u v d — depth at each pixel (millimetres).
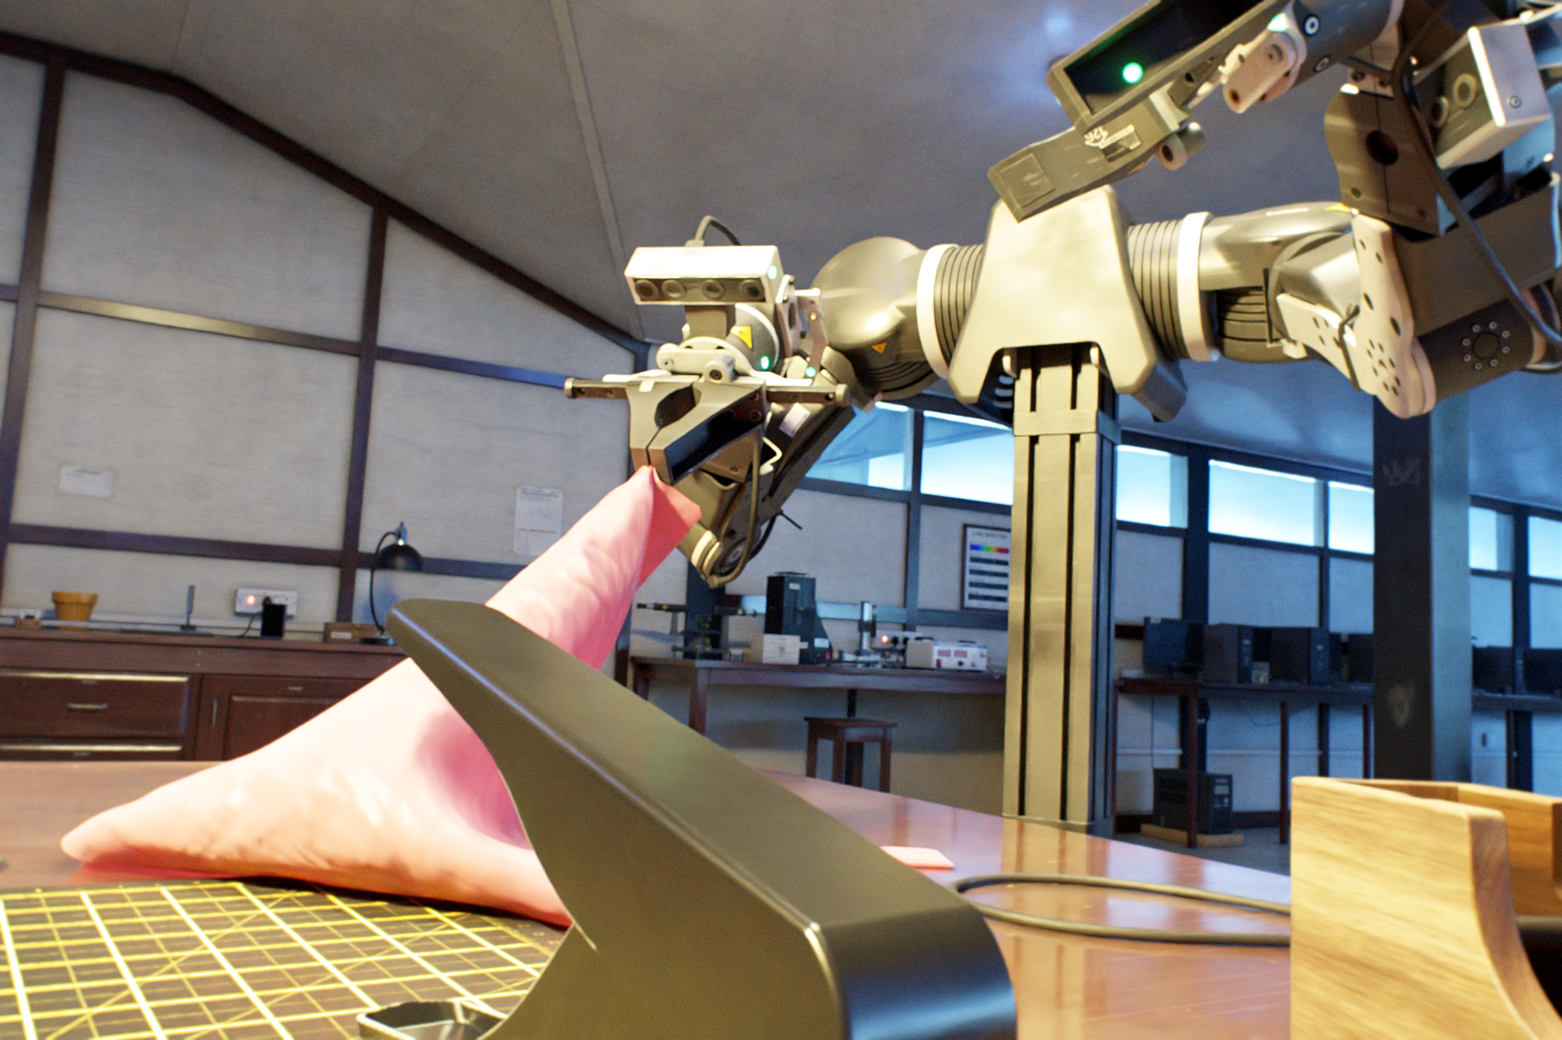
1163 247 864
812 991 168
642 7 3614
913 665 5880
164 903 432
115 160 4749
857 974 169
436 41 3993
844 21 3721
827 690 6141
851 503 6340
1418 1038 249
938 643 5784
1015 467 914
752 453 889
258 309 4971
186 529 4784
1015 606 901
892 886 192
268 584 4918
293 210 5065
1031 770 880
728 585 5951
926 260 956
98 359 4673
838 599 6260
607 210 4662
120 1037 291
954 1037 175
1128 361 857
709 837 195
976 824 781
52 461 4574
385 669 4430
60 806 661
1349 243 763
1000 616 6752
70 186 4666
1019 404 918
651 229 4822
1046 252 895
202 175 4901
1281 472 8006
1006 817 883
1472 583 9017
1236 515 11192
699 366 760
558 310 5601
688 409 751
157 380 4769
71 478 4600
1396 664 3845
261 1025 305
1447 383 636
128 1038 290
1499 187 586
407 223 5272
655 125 4172
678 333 5730
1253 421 7303
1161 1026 354
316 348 5052
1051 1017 357
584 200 4662
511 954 386
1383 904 263
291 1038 296
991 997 181
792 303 844
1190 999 385
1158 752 7288
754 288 735
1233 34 436
